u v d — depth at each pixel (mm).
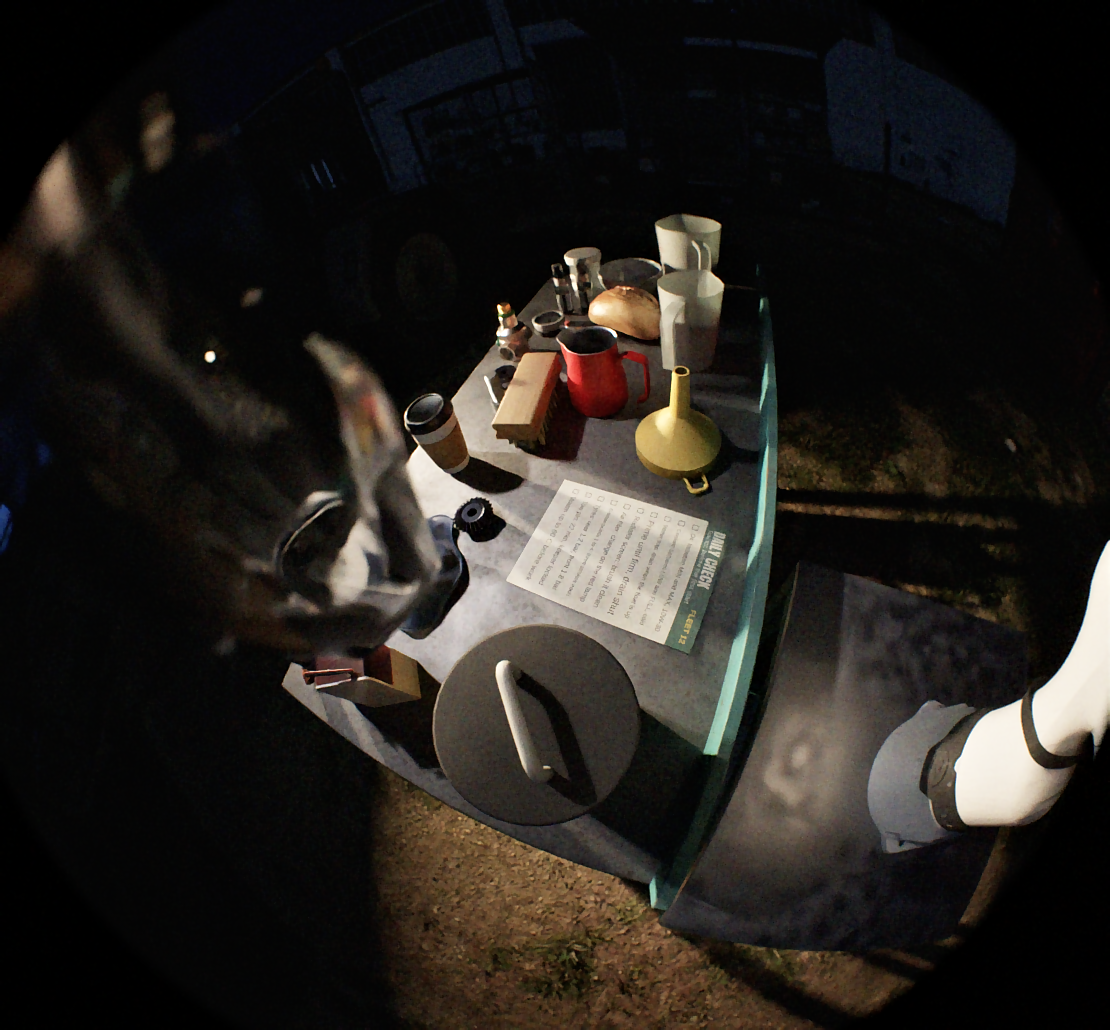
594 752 168
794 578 425
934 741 194
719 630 352
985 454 1053
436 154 3650
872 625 349
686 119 2780
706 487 437
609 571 414
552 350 669
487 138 3550
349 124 3100
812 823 252
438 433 471
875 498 1180
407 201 1599
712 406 515
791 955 421
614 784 157
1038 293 807
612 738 170
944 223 3132
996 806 75
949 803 128
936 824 139
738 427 484
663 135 2763
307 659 331
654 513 441
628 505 455
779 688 349
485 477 530
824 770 282
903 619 337
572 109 3072
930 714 241
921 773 183
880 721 286
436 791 317
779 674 358
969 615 297
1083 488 662
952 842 148
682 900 244
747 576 360
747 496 425
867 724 291
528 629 212
